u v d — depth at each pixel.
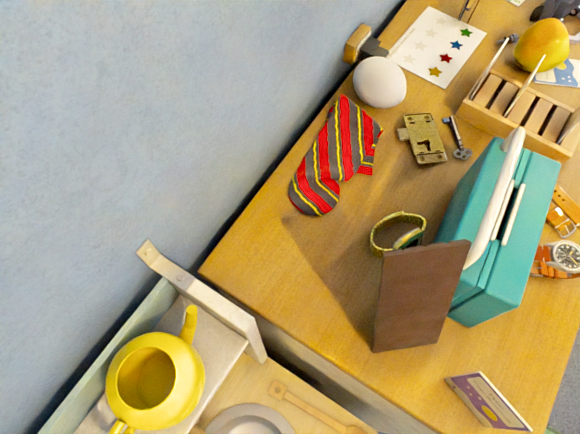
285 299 0.446
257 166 0.506
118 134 0.259
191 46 0.277
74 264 0.288
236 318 0.368
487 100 0.530
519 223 0.370
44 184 0.227
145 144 0.289
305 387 0.646
